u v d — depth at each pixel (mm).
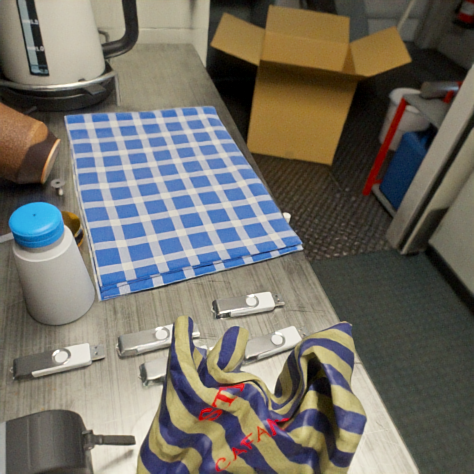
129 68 757
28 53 580
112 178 527
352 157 2283
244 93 2670
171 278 429
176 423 275
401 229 1743
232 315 404
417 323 1543
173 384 283
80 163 538
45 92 617
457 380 1396
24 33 563
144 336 372
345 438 274
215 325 400
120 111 651
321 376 314
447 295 1654
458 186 1539
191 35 881
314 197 2004
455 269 1568
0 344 364
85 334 379
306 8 2980
